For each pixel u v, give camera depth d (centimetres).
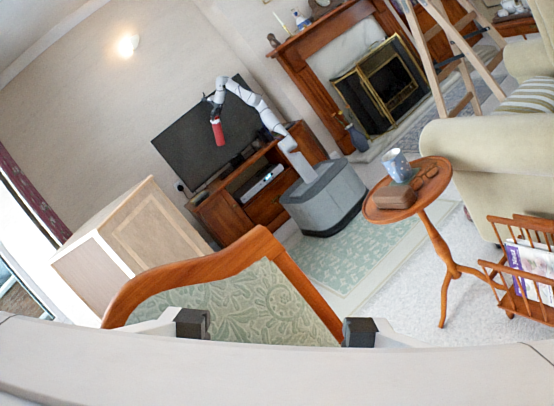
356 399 7.6
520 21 244.0
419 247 211.6
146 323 13.0
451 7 404.8
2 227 239.6
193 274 64.5
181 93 358.1
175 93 356.3
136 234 188.5
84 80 327.4
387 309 190.7
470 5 207.3
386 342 12.8
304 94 354.6
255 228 68.9
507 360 8.8
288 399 7.6
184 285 64.0
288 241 318.4
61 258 212.9
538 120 106.9
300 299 65.9
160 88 351.3
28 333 9.2
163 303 62.3
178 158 338.5
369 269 224.5
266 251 66.4
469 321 152.2
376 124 356.2
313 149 354.4
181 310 14.6
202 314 14.4
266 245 66.6
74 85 324.9
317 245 284.3
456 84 359.4
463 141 135.4
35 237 248.7
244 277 64.9
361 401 7.5
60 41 314.0
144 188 197.9
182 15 348.5
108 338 9.6
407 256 211.8
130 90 342.6
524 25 245.4
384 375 8.5
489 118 128.3
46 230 266.6
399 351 9.7
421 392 7.7
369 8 361.4
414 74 364.8
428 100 356.7
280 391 7.8
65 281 227.4
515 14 250.7
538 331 124.4
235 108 349.4
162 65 349.1
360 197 284.5
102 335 9.7
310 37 345.3
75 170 334.9
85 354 8.6
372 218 143.0
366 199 156.3
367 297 206.5
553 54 90.8
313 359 9.2
